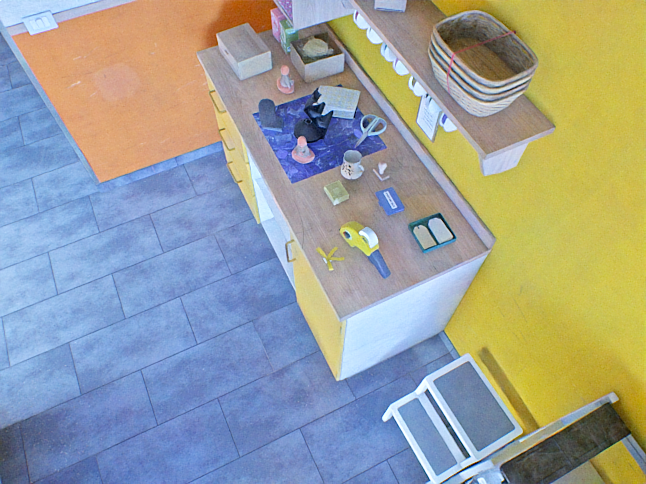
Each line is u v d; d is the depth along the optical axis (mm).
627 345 1329
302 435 2296
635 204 1132
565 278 1464
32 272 2736
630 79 1023
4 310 2619
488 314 1988
